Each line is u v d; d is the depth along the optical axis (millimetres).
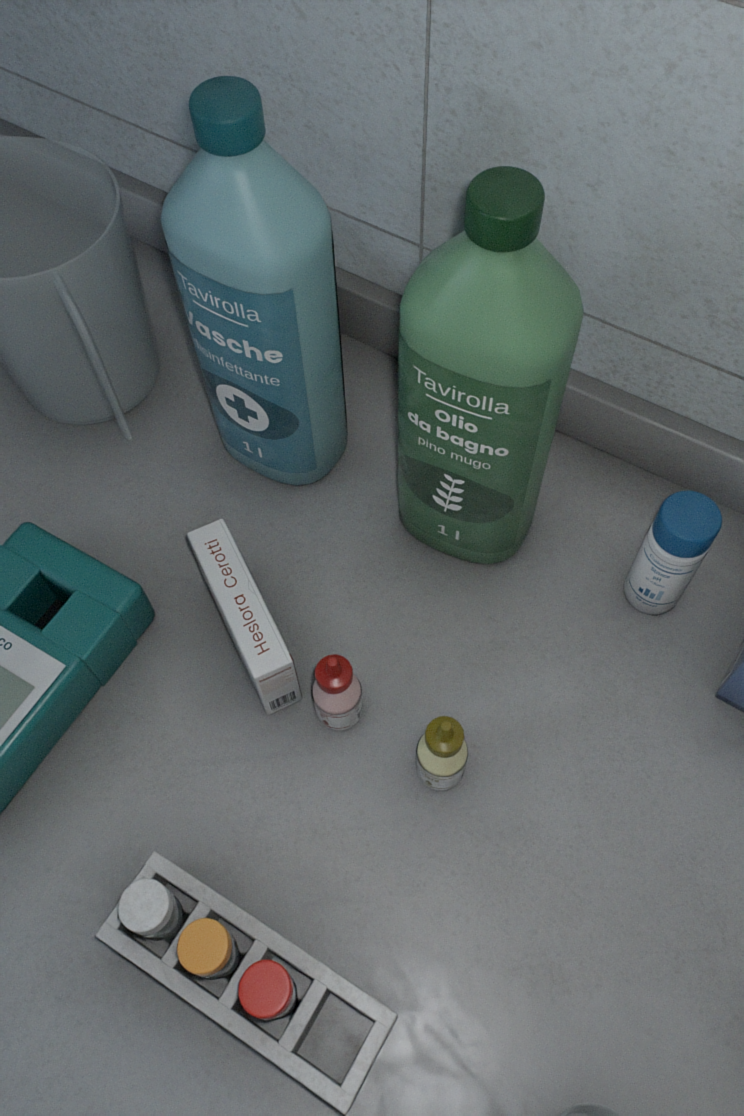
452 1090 477
